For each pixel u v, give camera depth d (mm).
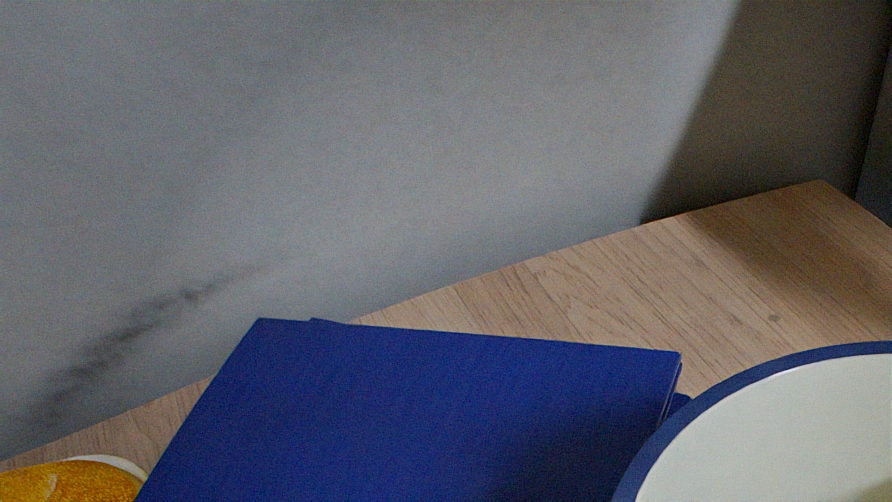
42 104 228
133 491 284
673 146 397
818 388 194
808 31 352
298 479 249
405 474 250
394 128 305
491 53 290
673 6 306
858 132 450
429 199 356
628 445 257
